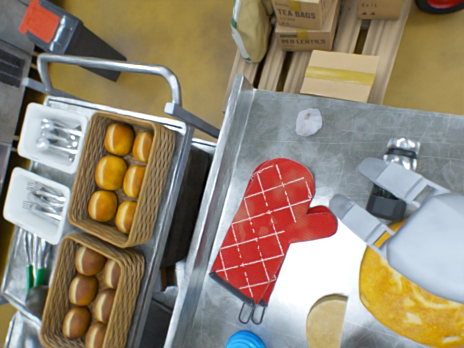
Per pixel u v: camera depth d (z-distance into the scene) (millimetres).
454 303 423
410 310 449
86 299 682
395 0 1073
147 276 645
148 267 645
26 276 793
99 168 664
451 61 1212
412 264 223
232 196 630
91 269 671
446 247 212
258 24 1221
